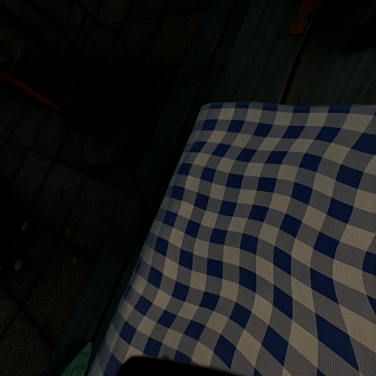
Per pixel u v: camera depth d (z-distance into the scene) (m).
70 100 2.157
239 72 0.449
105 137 1.628
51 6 2.936
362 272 0.276
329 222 0.303
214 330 0.325
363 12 0.380
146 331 0.367
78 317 0.800
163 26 1.862
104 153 1.588
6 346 1.500
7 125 2.583
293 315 0.290
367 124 0.321
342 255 0.287
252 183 0.367
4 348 1.501
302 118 0.363
